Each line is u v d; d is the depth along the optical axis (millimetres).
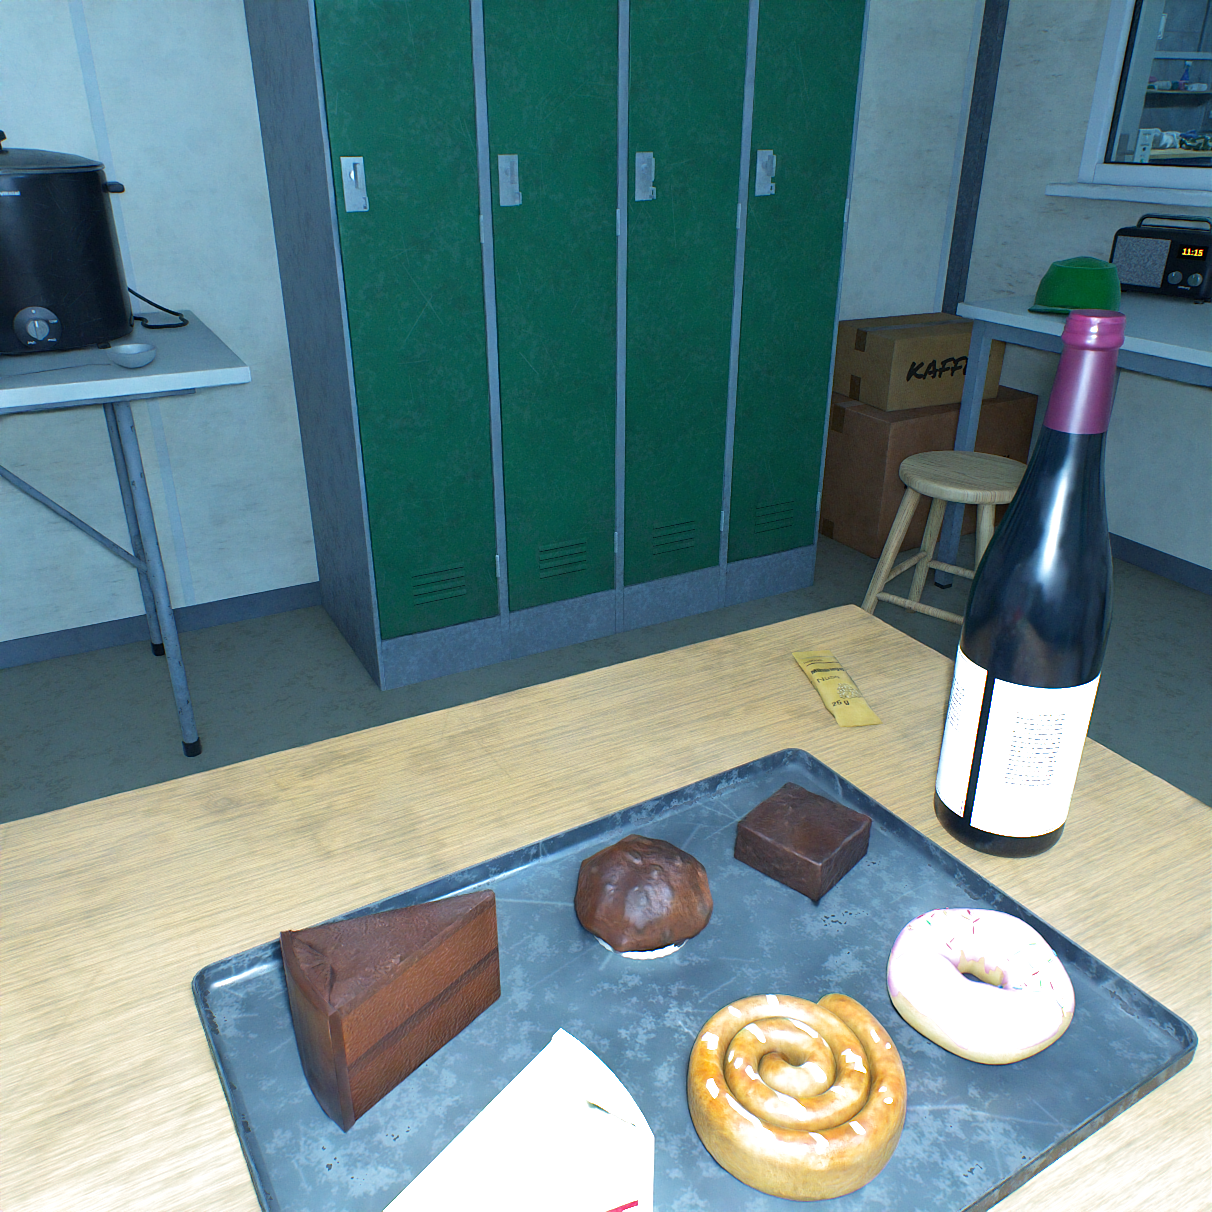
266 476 2502
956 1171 442
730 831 648
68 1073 489
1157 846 641
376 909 571
